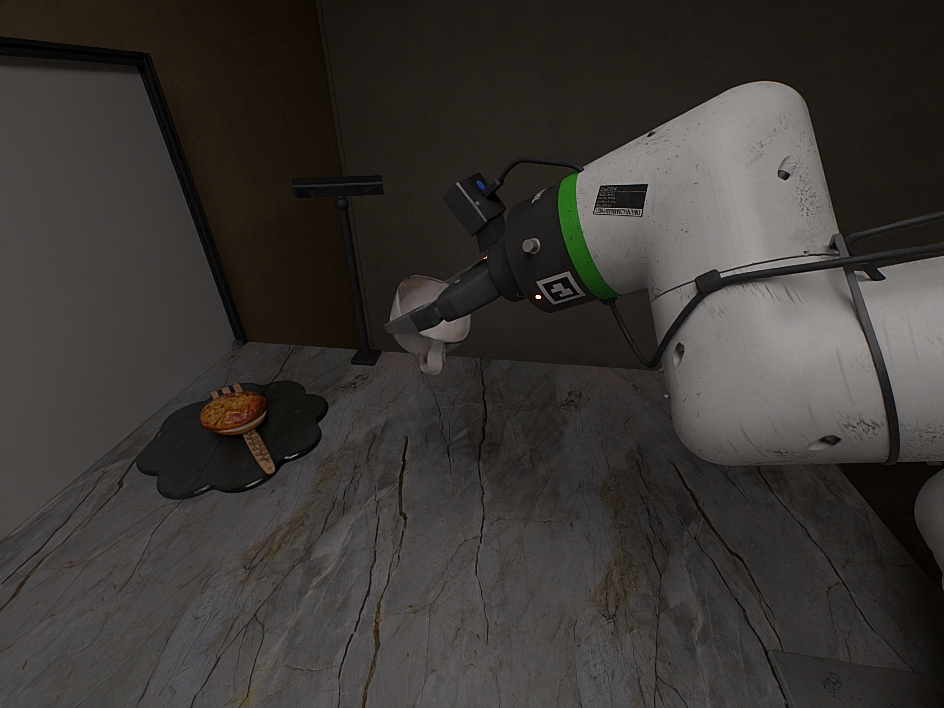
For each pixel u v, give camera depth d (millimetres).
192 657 496
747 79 1437
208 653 499
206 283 979
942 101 1401
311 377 974
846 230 1635
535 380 963
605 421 843
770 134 231
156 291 849
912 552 1493
